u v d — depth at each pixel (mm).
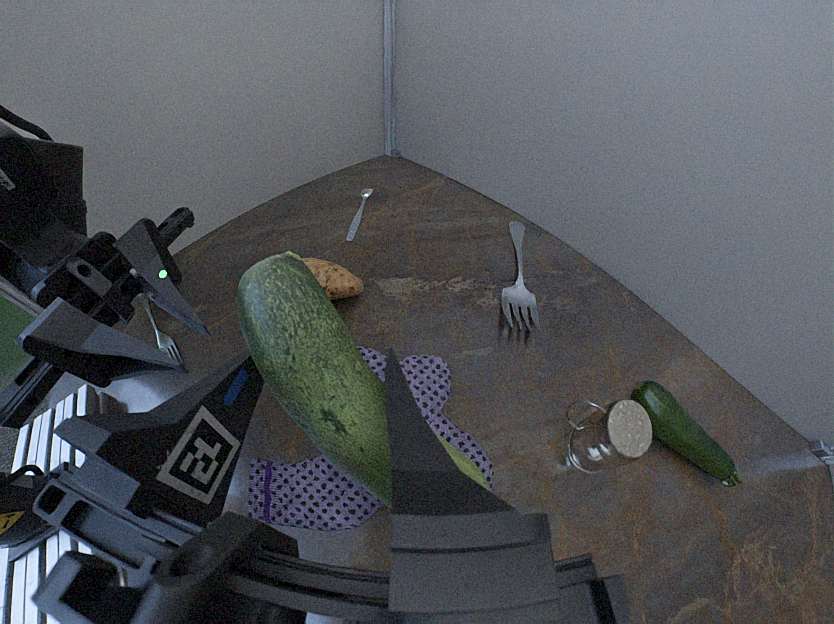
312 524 178
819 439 168
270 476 202
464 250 421
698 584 119
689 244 266
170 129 287
